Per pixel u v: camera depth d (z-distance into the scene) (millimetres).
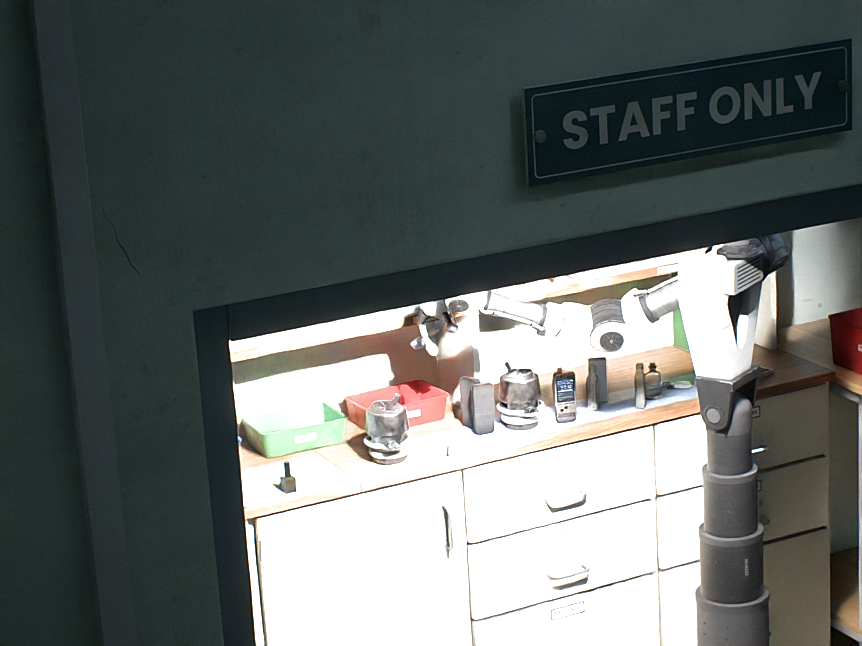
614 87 2007
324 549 5006
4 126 1765
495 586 5247
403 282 2027
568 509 5294
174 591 1930
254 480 5040
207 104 1842
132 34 1797
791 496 5606
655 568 5481
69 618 1889
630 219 2063
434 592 5170
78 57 1781
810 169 2147
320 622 5045
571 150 2001
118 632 1899
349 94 1900
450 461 5098
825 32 2119
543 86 1972
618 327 4958
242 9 1837
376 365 5453
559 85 1979
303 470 5085
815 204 2227
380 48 1904
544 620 5336
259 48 1852
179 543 1922
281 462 5144
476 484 5156
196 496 1919
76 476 1863
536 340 5654
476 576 5215
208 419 1967
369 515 5041
